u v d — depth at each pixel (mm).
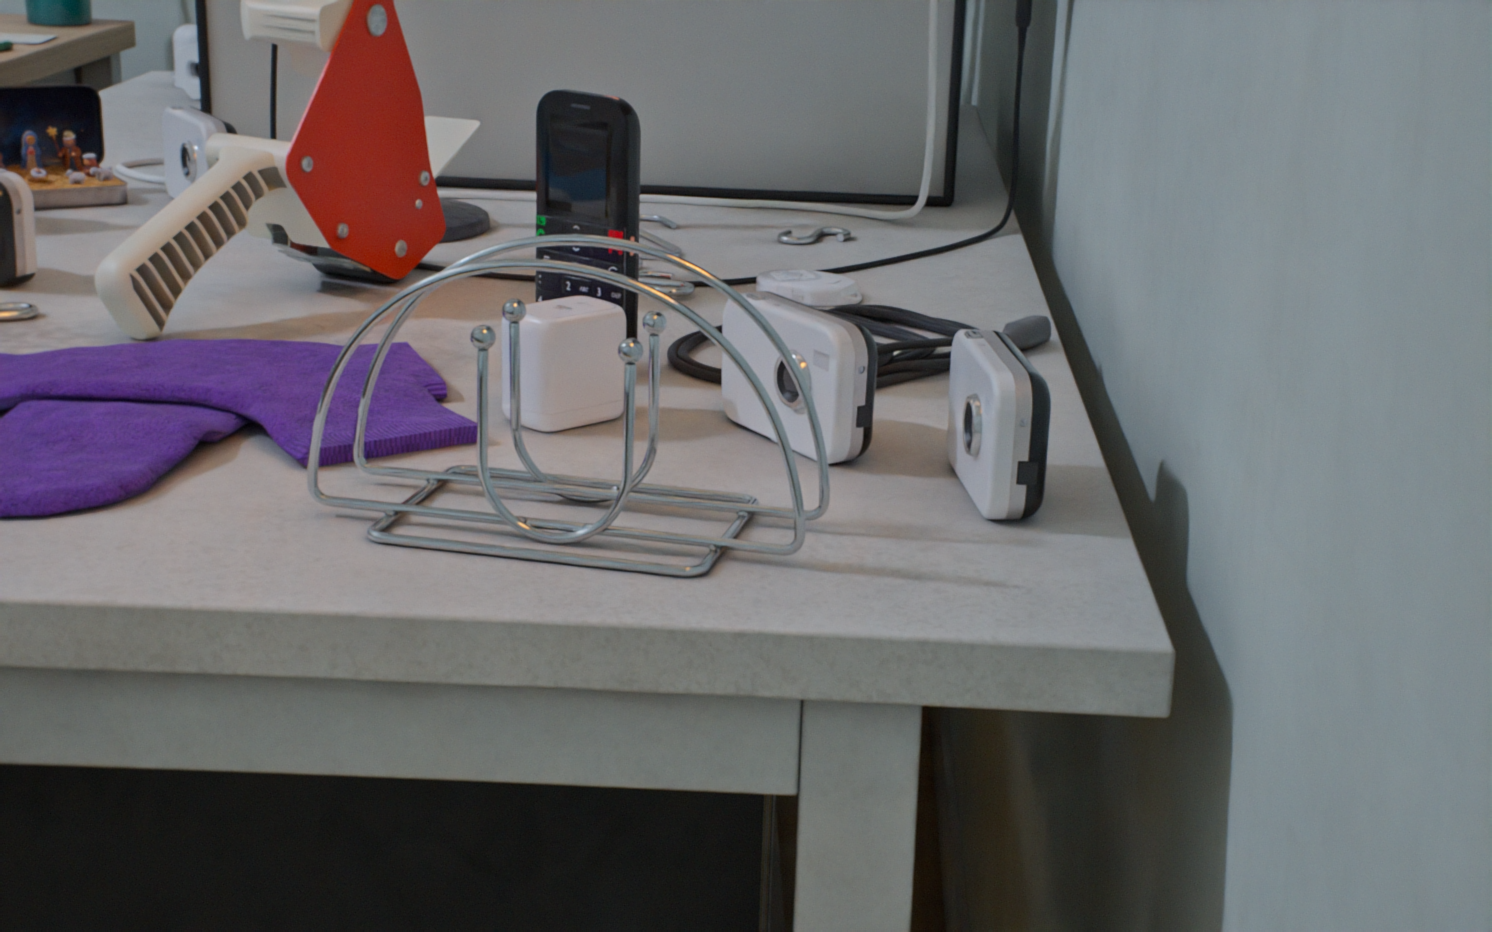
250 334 1086
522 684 737
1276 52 704
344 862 916
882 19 1445
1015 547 814
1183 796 818
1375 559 548
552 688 748
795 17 1448
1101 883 1040
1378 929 534
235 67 1475
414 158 1197
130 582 753
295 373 957
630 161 989
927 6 1442
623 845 910
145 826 917
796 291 1186
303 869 917
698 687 734
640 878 912
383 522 809
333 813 913
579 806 909
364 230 1167
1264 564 684
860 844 758
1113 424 1061
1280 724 652
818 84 1459
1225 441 760
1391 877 523
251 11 1135
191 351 986
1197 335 828
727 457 912
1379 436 549
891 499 865
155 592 744
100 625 737
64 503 816
